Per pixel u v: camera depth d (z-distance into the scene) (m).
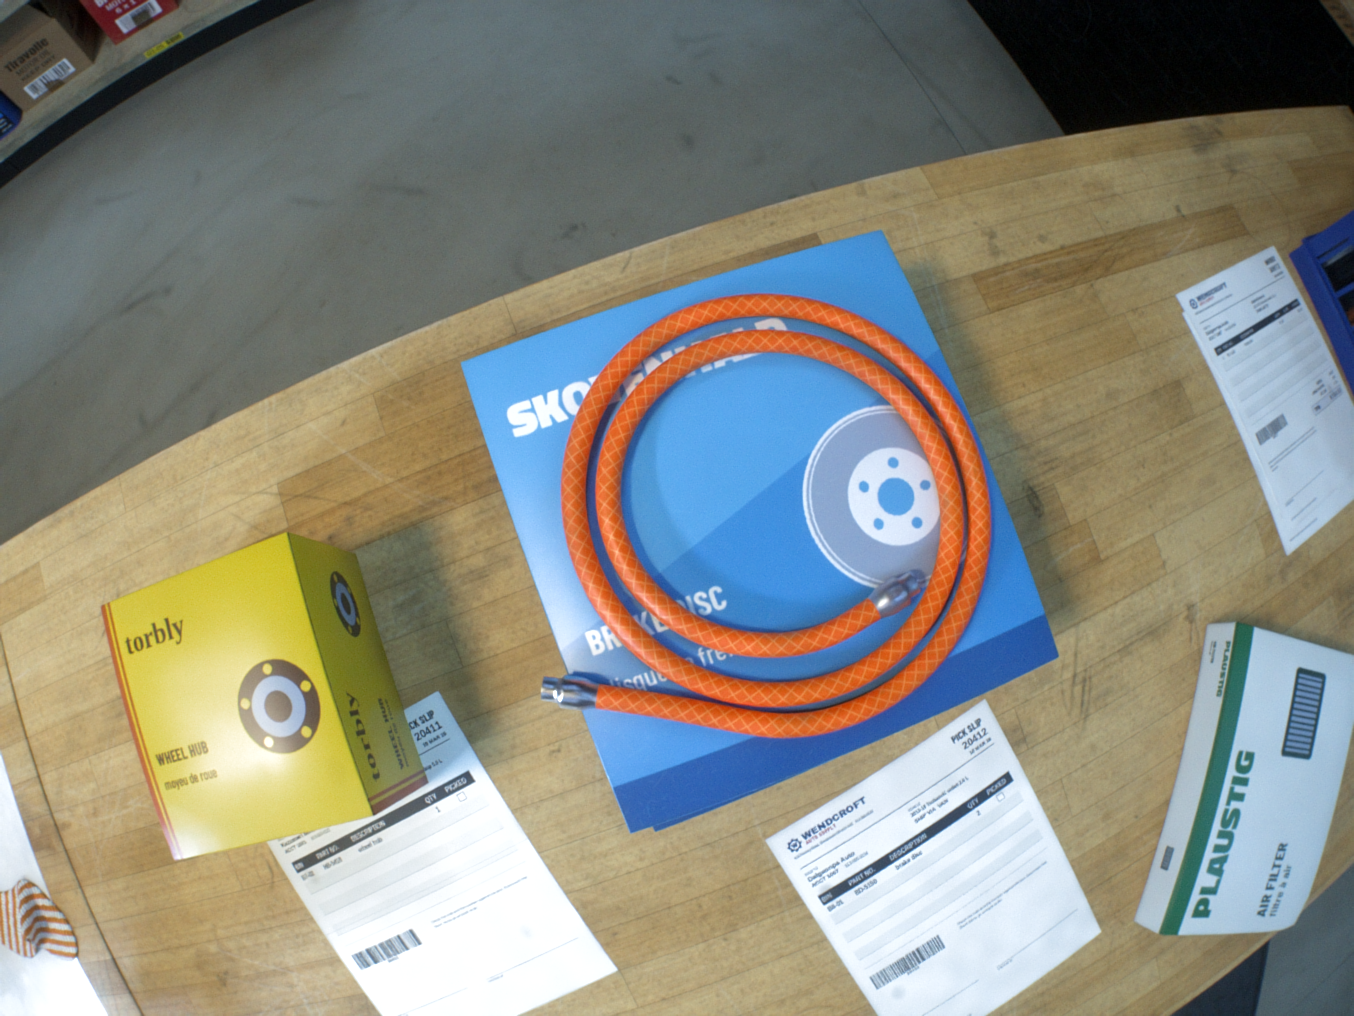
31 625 0.654
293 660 0.514
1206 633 0.664
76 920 0.616
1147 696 0.659
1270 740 0.599
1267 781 0.594
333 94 1.598
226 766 0.504
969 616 0.522
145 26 1.453
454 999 0.620
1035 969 0.626
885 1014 0.621
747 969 0.628
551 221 1.554
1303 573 0.675
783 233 0.708
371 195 1.561
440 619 0.662
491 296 1.532
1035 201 0.718
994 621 0.535
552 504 0.542
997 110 1.610
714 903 0.636
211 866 0.630
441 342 0.692
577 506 0.526
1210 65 1.046
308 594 0.530
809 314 0.546
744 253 0.705
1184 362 0.700
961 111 1.606
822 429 0.550
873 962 0.628
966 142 1.595
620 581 0.536
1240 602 0.671
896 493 0.545
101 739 0.642
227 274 1.539
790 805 0.647
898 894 0.636
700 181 1.568
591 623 0.533
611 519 0.525
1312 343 0.708
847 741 0.525
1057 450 0.686
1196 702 0.651
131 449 1.490
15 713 0.642
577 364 0.554
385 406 0.684
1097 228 0.717
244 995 0.614
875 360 0.557
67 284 1.540
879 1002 0.623
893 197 0.715
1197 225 0.722
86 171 1.582
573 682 0.509
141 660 0.512
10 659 0.649
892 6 1.646
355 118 1.588
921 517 0.544
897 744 0.653
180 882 0.627
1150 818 0.644
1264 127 0.749
